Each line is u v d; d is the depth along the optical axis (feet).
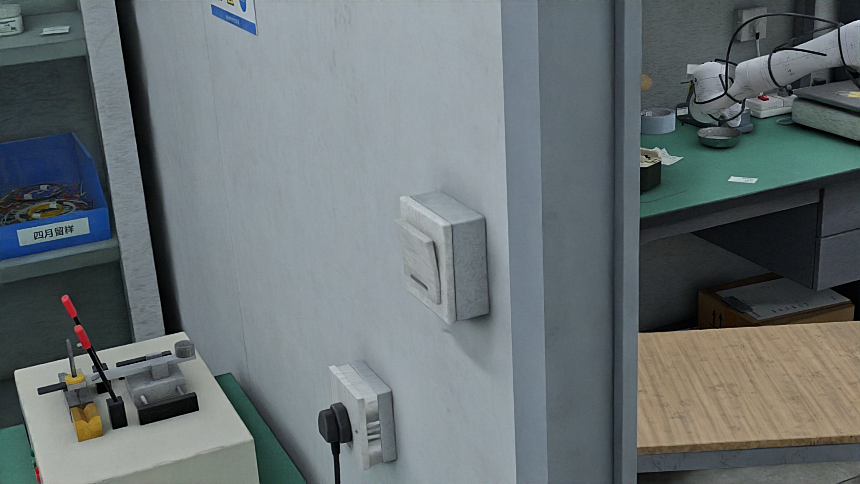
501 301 2.912
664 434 6.155
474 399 3.204
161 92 6.540
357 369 3.999
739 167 8.759
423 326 3.455
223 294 6.075
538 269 2.604
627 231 2.605
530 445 2.832
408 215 3.047
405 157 3.316
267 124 4.609
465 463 3.363
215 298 6.295
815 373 6.710
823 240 8.791
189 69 5.739
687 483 9.475
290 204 4.533
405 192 3.371
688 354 7.032
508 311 2.886
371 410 3.833
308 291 4.546
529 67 2.455
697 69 7.603
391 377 3.823
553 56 2.426
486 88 2.750
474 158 2.890
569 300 2.643
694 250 10.963
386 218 3.563
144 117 7.225
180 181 6.550
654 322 11.019
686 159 9.033
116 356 5.587
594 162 2.555
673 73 10.220
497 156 2.769
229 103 5.119
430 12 2.958
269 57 4.392
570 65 2.451
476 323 3.085
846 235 8.884
